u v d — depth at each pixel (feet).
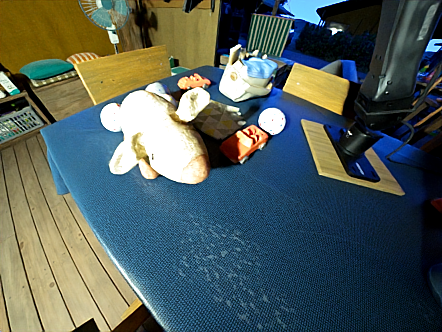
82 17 4.712
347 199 0.766
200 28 4.912
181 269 0.519
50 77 4.012
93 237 2.586
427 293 0.456
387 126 0.733
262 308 0.444
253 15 9.620
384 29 0.542
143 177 0.804
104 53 5.987
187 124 0.667
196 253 0.566
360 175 0.813
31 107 4.031
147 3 5.513
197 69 2.107
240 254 0.571
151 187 0.766
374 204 0.746
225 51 7.037
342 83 1.552
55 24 4.284
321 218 0.685
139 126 0.583
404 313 0.419
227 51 7.149
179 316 0.417
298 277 0.511
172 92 1.531
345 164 0.884
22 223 2.581
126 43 6.351
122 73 1.627
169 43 6.257
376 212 0.710
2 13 3.319
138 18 6.221
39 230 2.537
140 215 0.656
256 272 0.525
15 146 4.032
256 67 1.261
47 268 2.146
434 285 0.441
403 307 0.431
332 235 0.625
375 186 0.802
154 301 0.440
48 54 4.528
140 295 0.450
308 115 1.425
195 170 0.547
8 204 2.803
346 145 0.949
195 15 4.751
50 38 4.339
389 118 0.702
